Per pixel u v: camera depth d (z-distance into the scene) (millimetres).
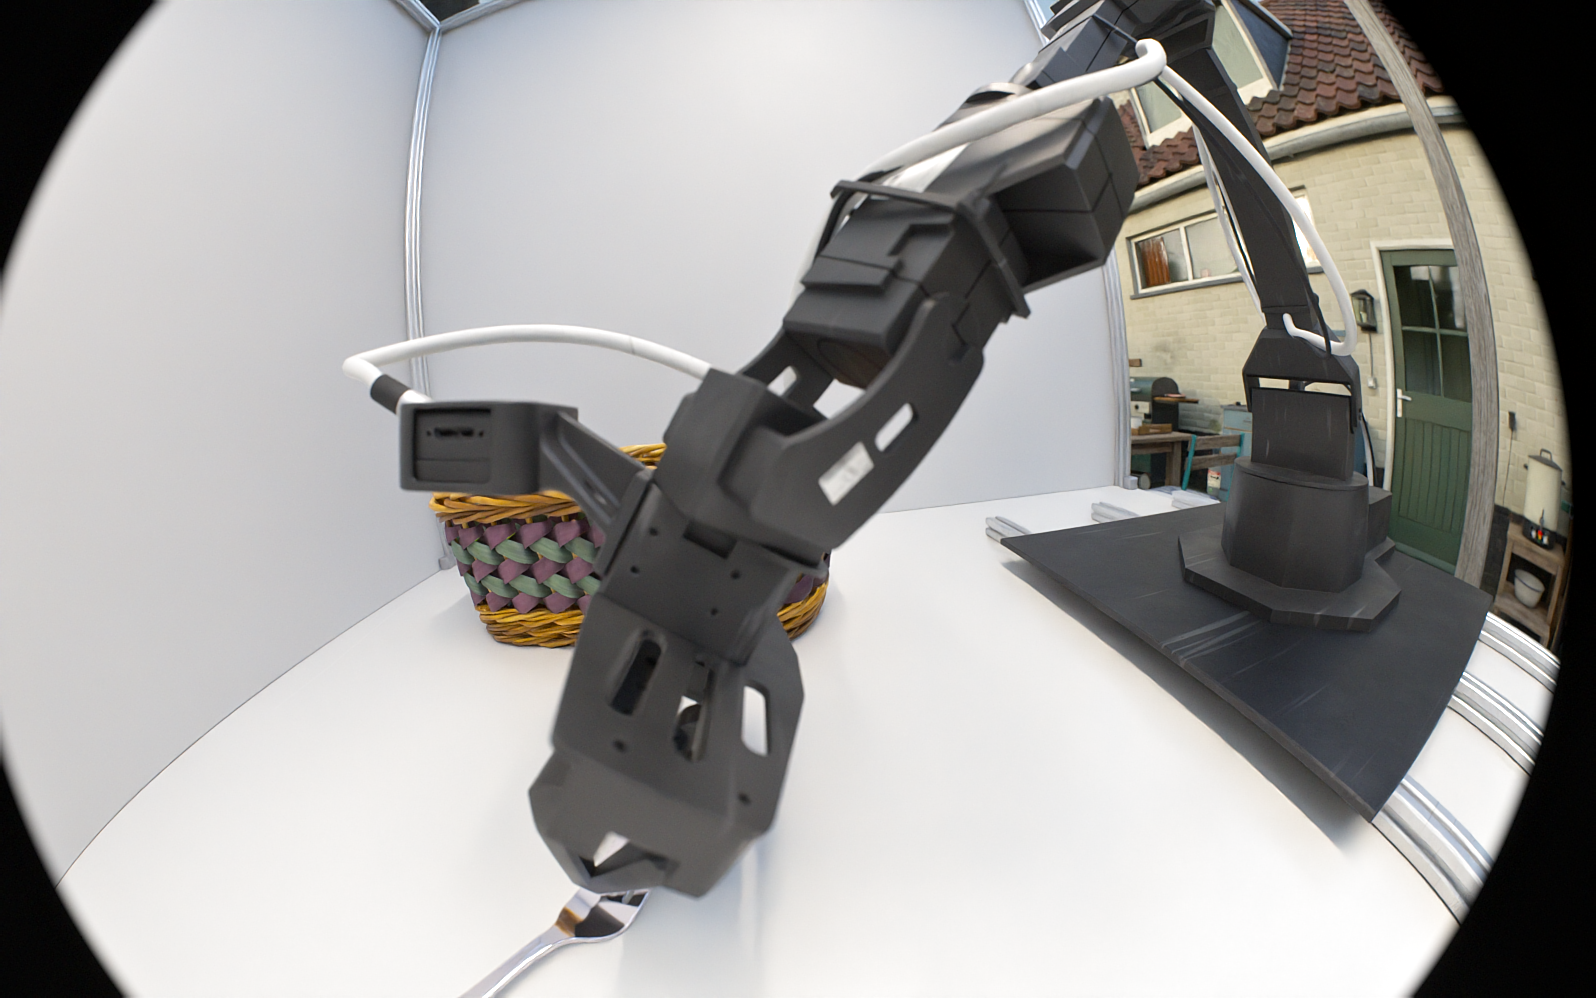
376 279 474
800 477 102
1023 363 611
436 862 150
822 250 144
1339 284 87
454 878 143
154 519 174
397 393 124
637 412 617
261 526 306
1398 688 87
